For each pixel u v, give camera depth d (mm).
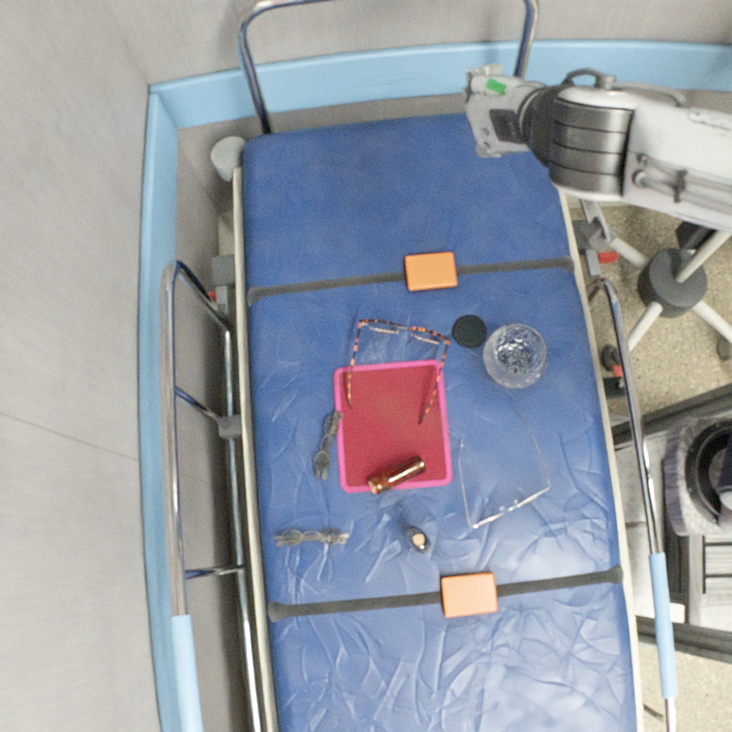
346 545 931
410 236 1015
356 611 917
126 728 788
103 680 750
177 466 772
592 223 517
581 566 914
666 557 1352
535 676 885
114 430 893
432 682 890
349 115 1300
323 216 1027
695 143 350
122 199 975
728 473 660
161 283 812
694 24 1034
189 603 1133
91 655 731
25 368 657
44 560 656
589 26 1056
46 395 702
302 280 1012
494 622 904
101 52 879
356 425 958
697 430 776
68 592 700
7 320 624
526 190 1021
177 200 1286
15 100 630
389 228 1018
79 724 667
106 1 882
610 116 384
